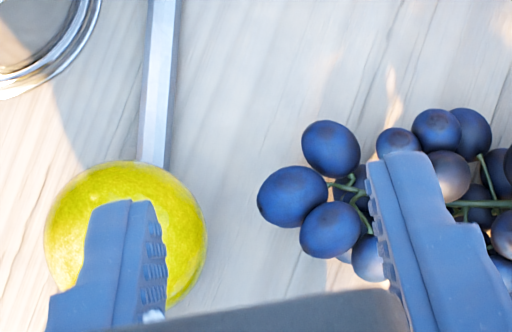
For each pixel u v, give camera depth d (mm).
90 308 192
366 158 596
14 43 538
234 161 592
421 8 605
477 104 602
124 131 591
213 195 590
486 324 168
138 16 596
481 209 569
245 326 114
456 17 605
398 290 187
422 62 602
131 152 590
